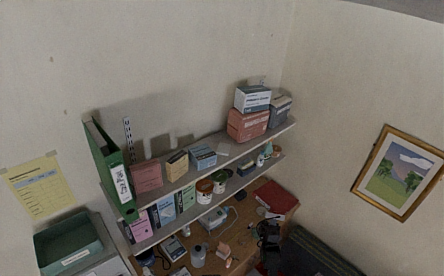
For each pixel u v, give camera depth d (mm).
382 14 857
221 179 1159
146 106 829
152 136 918
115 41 625
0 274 589
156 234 935
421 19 730
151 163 767
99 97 672
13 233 592
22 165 551
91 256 679
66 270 607
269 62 1285
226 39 960
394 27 836
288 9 1175
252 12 989
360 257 1335
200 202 1125
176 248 1191
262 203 1605
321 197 1493
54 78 536
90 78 621
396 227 1082
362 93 1074
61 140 629
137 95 778
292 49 1325
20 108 493
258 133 1181
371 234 1231
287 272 1781
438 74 747
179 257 1172
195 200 1147
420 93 835
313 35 1184
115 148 560
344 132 1227
